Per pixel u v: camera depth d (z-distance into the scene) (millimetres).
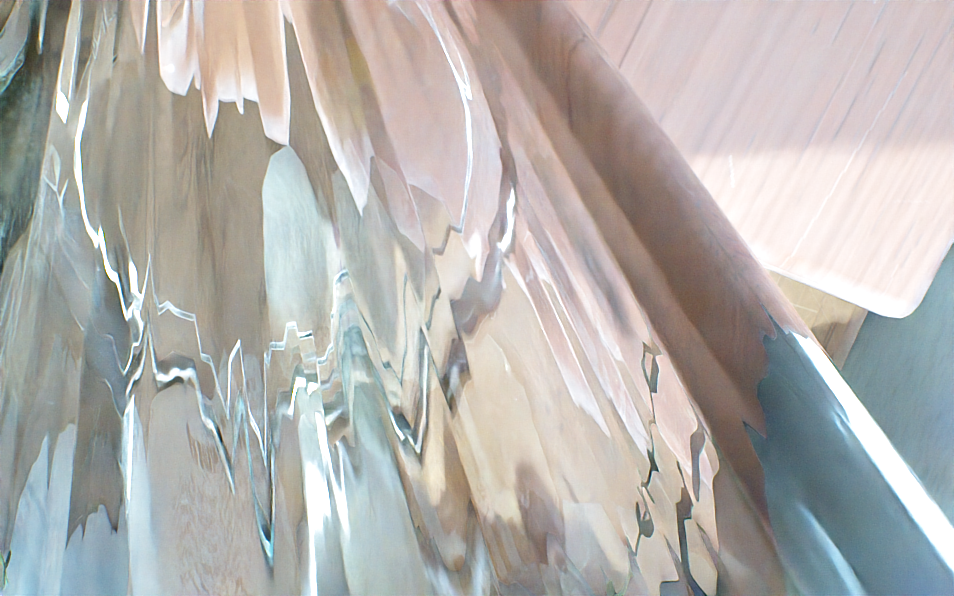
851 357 434
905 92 273
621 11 257
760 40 264
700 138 267
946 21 271
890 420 415
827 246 278
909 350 415
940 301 410
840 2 266
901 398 414
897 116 274
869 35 269
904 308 286
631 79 261
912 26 270
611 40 259
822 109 271
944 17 271
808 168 273
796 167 273
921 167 278
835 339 380
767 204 273
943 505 392
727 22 262
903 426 411
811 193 275
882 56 270
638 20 259
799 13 265
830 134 272
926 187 279
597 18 257
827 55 268
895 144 276
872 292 283
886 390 419
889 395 418
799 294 374
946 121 277
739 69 265
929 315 412
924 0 269
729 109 267
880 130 274
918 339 414
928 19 270
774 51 266
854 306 378
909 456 406
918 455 404
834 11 266
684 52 262
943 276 412
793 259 278
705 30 262
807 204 275
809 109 270
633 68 261
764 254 277
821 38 267
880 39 269
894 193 278
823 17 266
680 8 260
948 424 398
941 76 274
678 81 263
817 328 378
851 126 273
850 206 277
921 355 411
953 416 397
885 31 269
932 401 404
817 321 377
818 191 275
